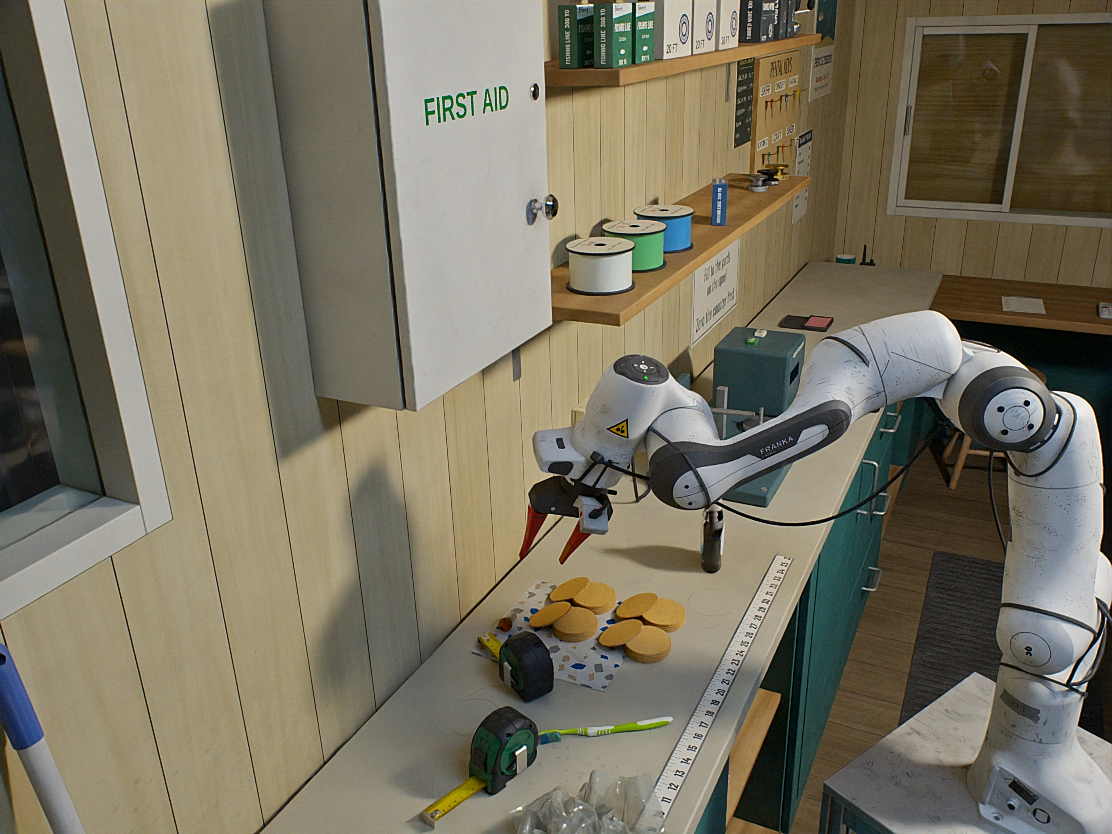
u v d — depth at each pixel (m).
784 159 3.089
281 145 1.069
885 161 3.973
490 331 1.251
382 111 0.995
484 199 1.188
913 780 1.469
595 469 1.268
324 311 1.129
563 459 1.260
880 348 1.188
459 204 1.138
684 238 1.807
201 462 1.033
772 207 2.205
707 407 1.279
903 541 3.496
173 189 0.945
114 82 0.868
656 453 1.210
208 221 0.991
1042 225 3.799
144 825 1.037
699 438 1.198
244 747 1.166
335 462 1.243
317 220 1.084
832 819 1.488
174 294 0.965
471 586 1.631
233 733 1.144
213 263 1.006
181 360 0.986
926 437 4.283
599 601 1.597
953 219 3.936
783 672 2.000
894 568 3.334
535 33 1.240
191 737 1.082
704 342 2.645
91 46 0.842
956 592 3.180
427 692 1.429
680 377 2.038
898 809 1.418
